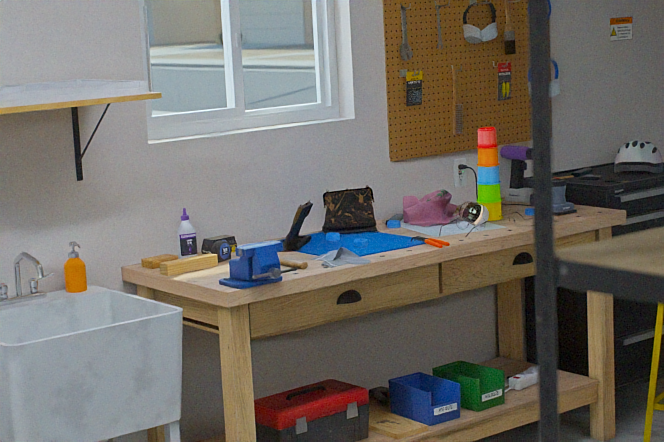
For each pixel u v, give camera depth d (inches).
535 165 78.29
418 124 216.27
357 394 190.01
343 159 208.96
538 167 78.14
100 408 160.77
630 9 245.58
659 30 250.94
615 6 243.09
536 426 224.62
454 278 193.35
